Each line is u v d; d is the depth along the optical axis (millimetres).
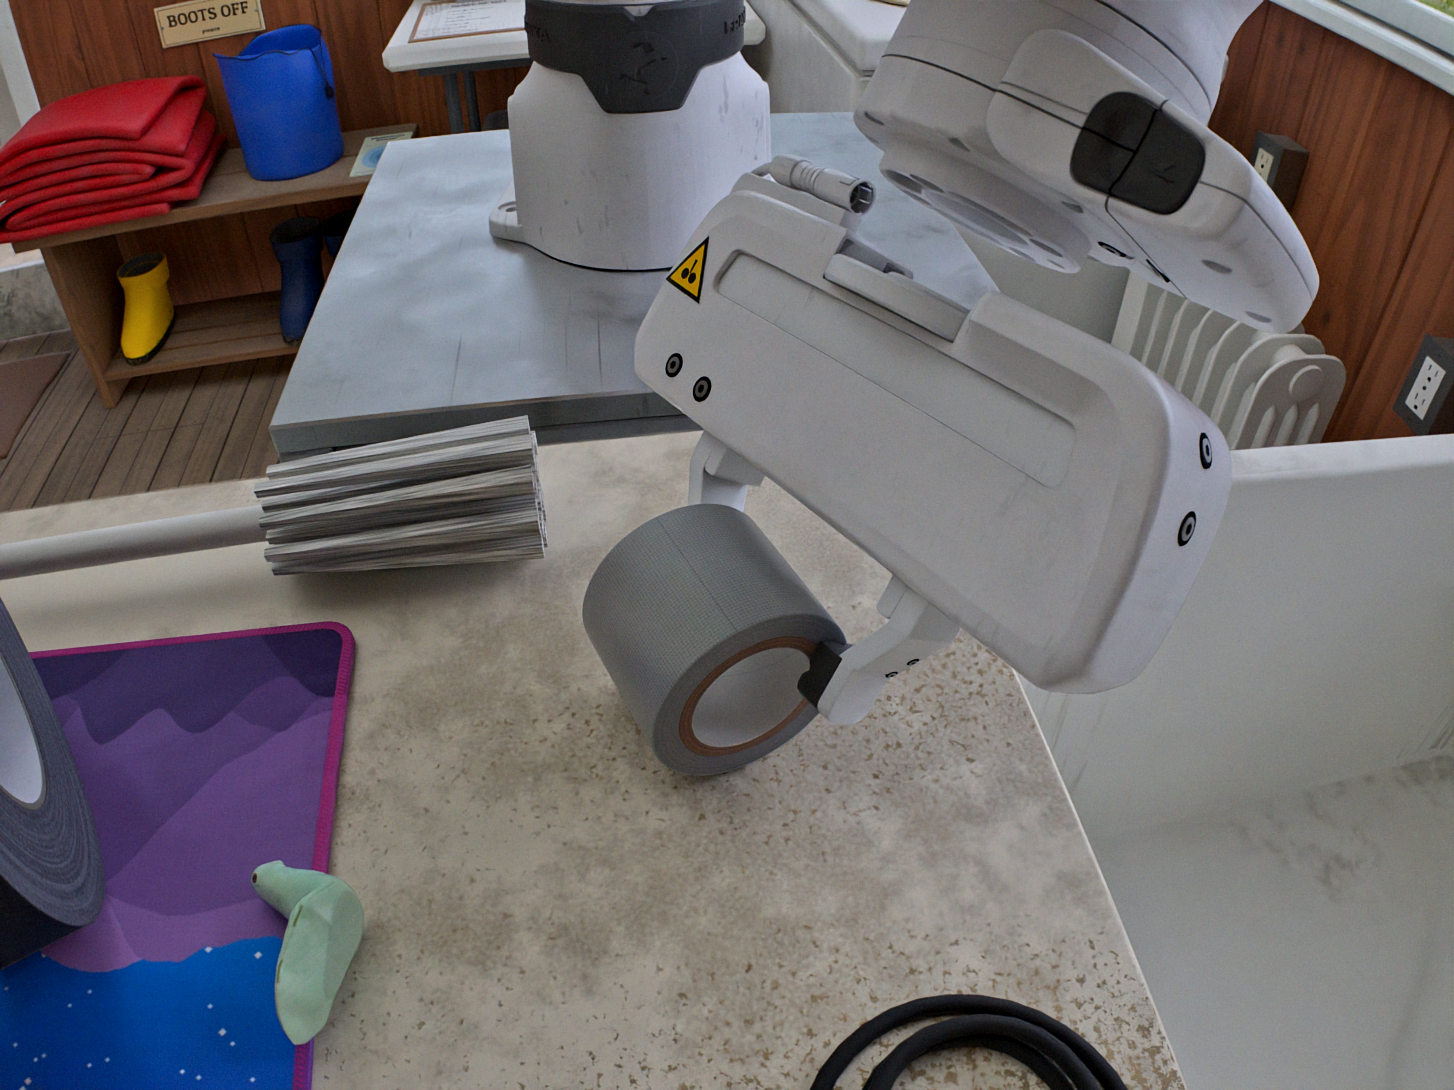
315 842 267
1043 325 210
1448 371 945
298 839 267
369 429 430
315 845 266
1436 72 888
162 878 254
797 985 245
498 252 542
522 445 328
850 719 271
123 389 2042
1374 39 969
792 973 246
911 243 554
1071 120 202
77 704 298
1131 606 203
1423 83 945
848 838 278
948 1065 227
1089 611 202
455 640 331
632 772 294
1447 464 486
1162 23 203
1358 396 1165
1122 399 197
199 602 341
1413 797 687
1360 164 1084
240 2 1762
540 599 345
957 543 230
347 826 276
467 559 337
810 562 360
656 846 275
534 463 335
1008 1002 236
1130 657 216
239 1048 221
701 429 461
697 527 277
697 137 494
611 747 300
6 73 1715
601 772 293
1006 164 215
